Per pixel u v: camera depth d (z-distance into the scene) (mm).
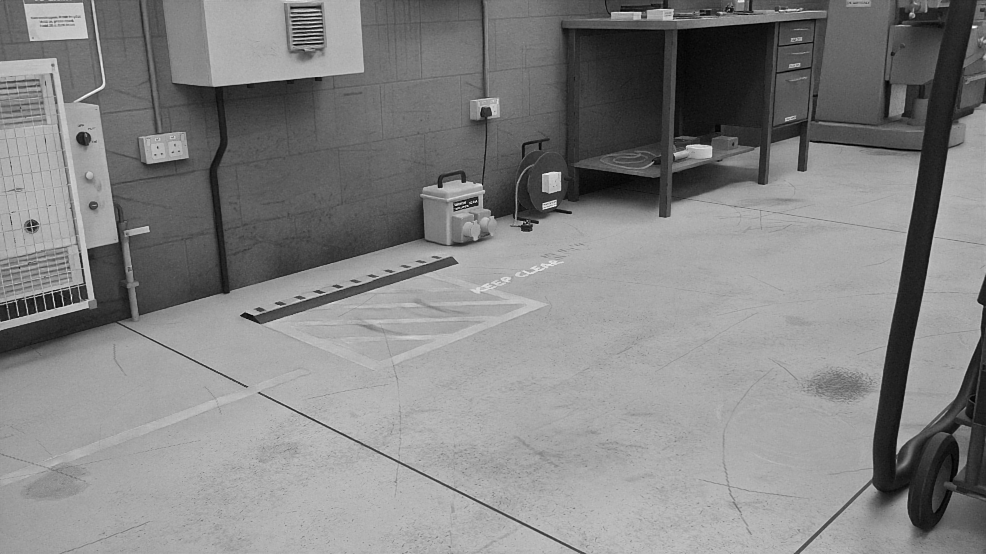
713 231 3945
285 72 2995
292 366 2602
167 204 3050
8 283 2586
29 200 2583
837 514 1814
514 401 2348
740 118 4896
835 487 1912
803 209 4298
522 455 2073
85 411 2346
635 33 4783
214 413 2318
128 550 1748
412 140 3790
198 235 3155
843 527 1771
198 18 2782
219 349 2741
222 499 1919
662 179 4158
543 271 3434
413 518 1834
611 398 2353
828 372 2481
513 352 2668
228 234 3240
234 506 1891
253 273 3347
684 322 2877
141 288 3039
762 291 3154
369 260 3627
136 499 1926
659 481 1951
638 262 3521
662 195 4177
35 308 2798
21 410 2360
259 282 3373
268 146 3292
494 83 4082
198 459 2088
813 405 2288
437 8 3755
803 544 1719
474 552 1718
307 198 3459
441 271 3462
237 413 2315
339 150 3527
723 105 4948
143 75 2908
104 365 2639
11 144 2521
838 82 6019
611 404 2319
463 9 3862
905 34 5683
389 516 1843
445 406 2328
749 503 1860
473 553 1715
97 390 2471
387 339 2788
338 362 2623
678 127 5128
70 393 2456
